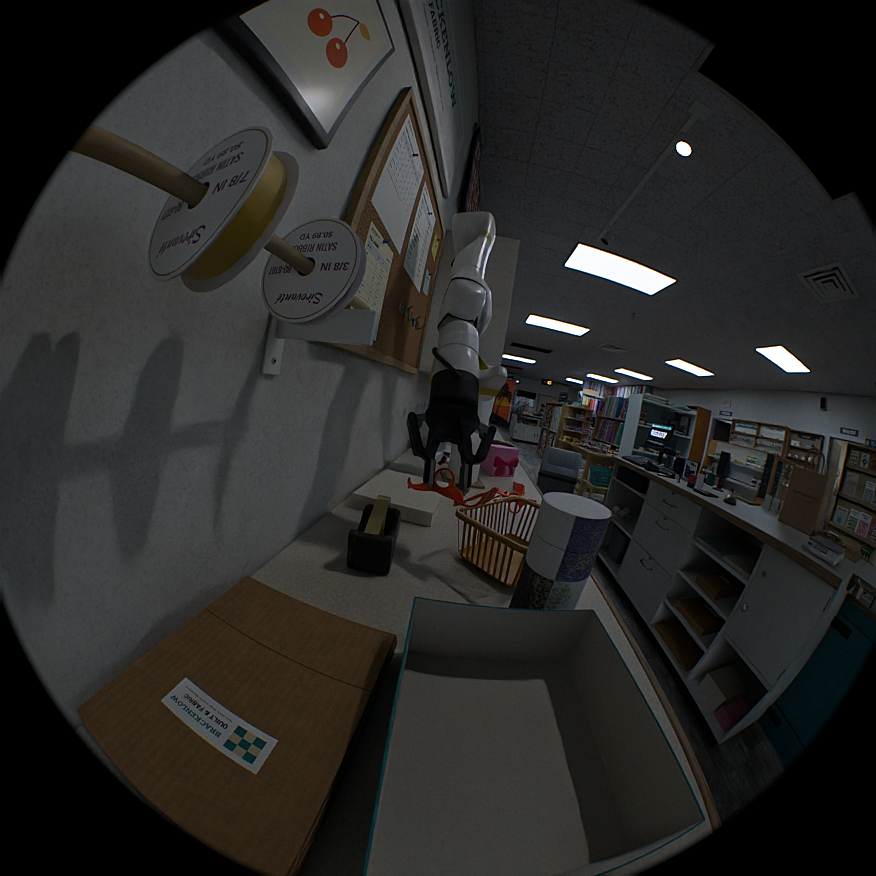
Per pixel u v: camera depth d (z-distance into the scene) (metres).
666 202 1.196
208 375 0.195
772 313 1.589
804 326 1.308
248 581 0.234
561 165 1.270
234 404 0.237
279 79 0.081
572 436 5.721
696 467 1.672
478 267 0.529
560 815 0.062
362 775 0.097
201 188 0.060
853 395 1.248
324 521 0.463
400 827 0.057
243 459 0.263
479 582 0.377
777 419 3.427
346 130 0.230
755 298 1.591
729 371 3.975
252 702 0.111
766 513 0.919
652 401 3.075
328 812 0.057
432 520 0.537
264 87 0.083
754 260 1.150
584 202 1.599
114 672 0.057
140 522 0.131
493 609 0.225
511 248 0.984
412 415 0.417
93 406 0.085
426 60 0.239
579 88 0.581
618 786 0.072
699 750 0.349
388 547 0.348
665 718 0.131
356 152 0.278
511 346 8.213
